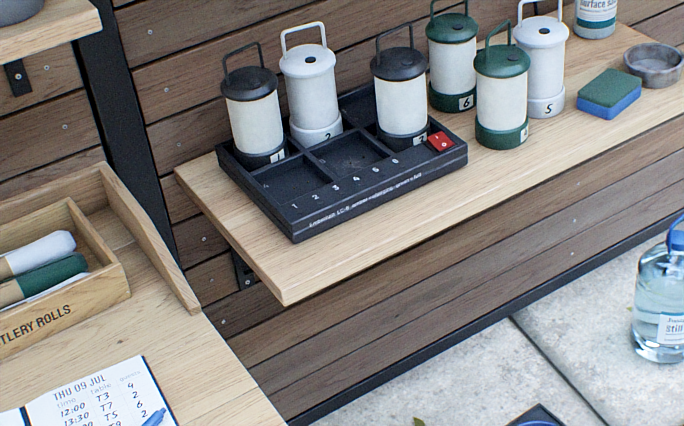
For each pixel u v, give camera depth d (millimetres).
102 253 1302
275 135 1459
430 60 1575
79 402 1147
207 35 1479
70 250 1352
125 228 1416
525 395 2284
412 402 2300
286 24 1542
